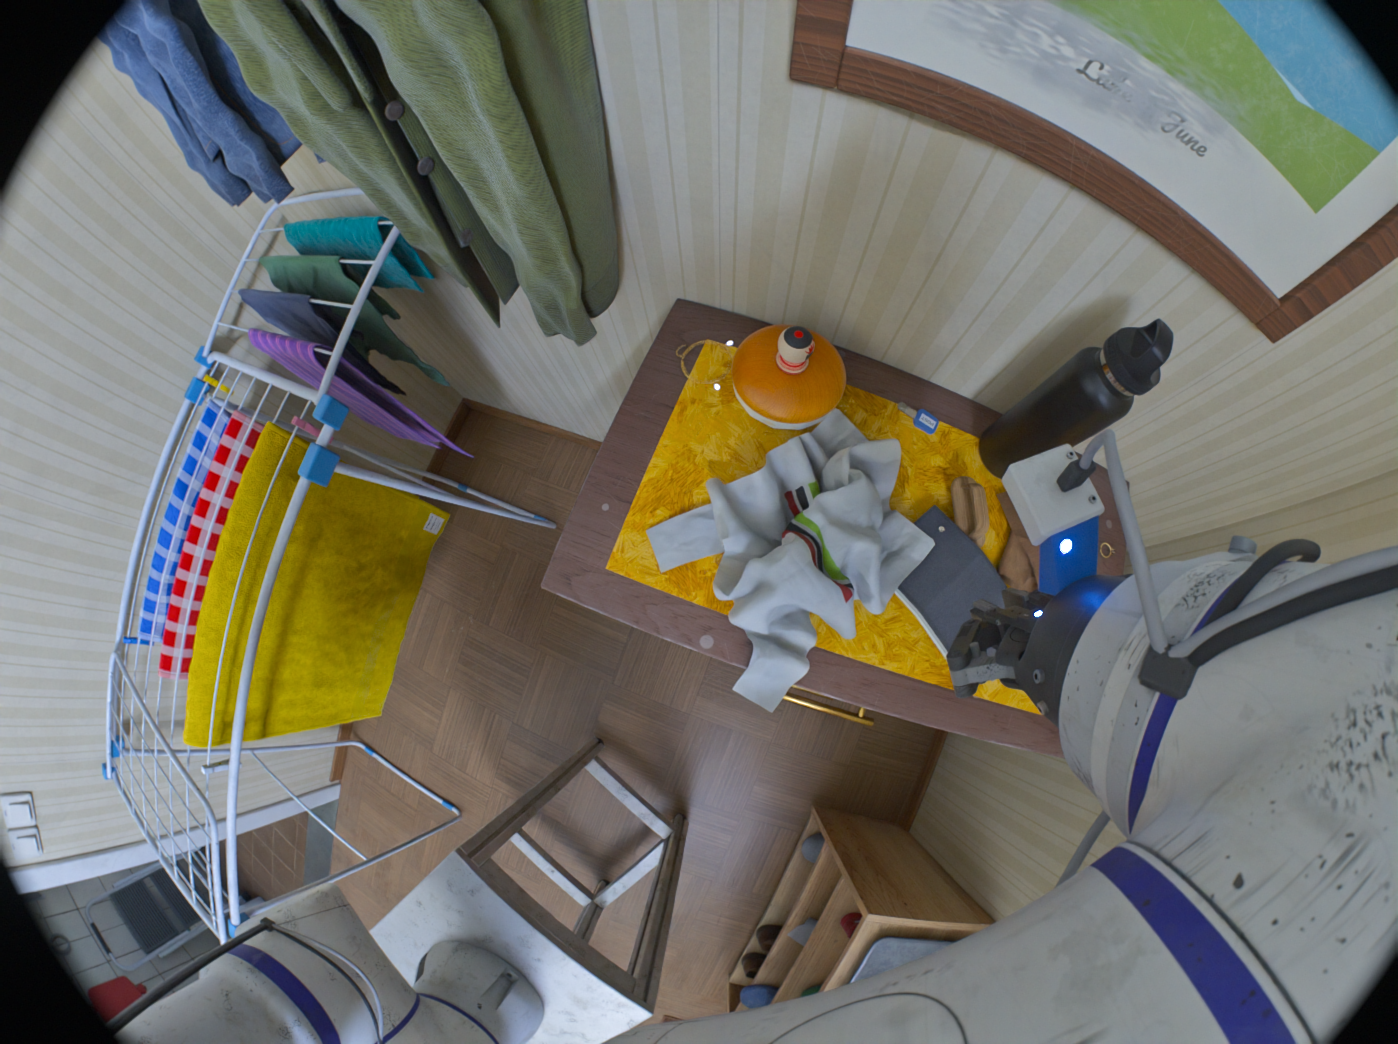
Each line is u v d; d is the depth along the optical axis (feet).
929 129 0.746
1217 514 1.406
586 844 3.542
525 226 0.887
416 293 2.333
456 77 0.482
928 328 1.423
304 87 0.387
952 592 1.369
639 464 1.596
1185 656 0.221
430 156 0.721
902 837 3.223
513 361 3.002
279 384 1.355
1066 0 0.293
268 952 0.493
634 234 1.465
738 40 0.666
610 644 3.987
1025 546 1.467
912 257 1.160
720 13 0.601
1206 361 0.858
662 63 0.764
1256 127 0.242
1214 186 0.426
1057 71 0.441
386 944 1.242
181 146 0.431
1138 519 1.836
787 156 0.975
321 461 1.298
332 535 1.821
